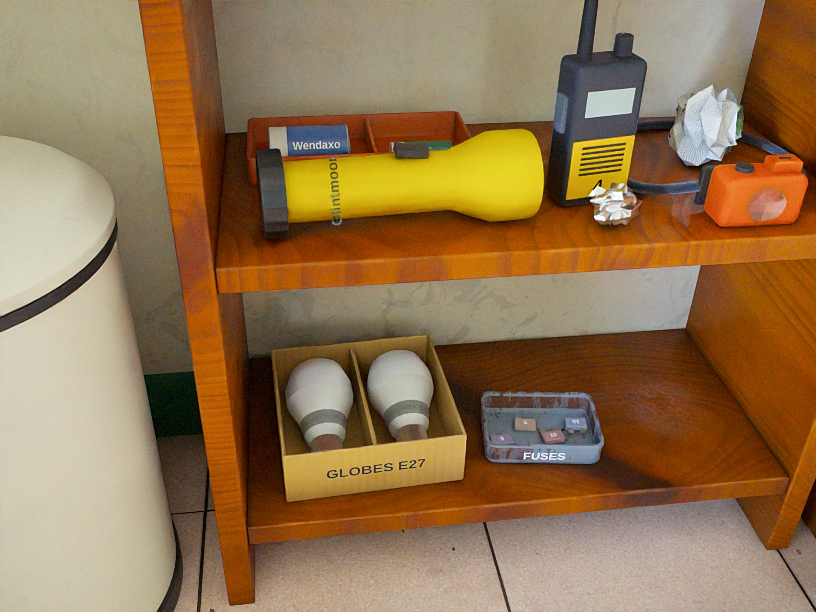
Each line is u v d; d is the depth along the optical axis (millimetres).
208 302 558
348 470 699
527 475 736
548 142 727
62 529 567
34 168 551
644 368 863
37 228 499
